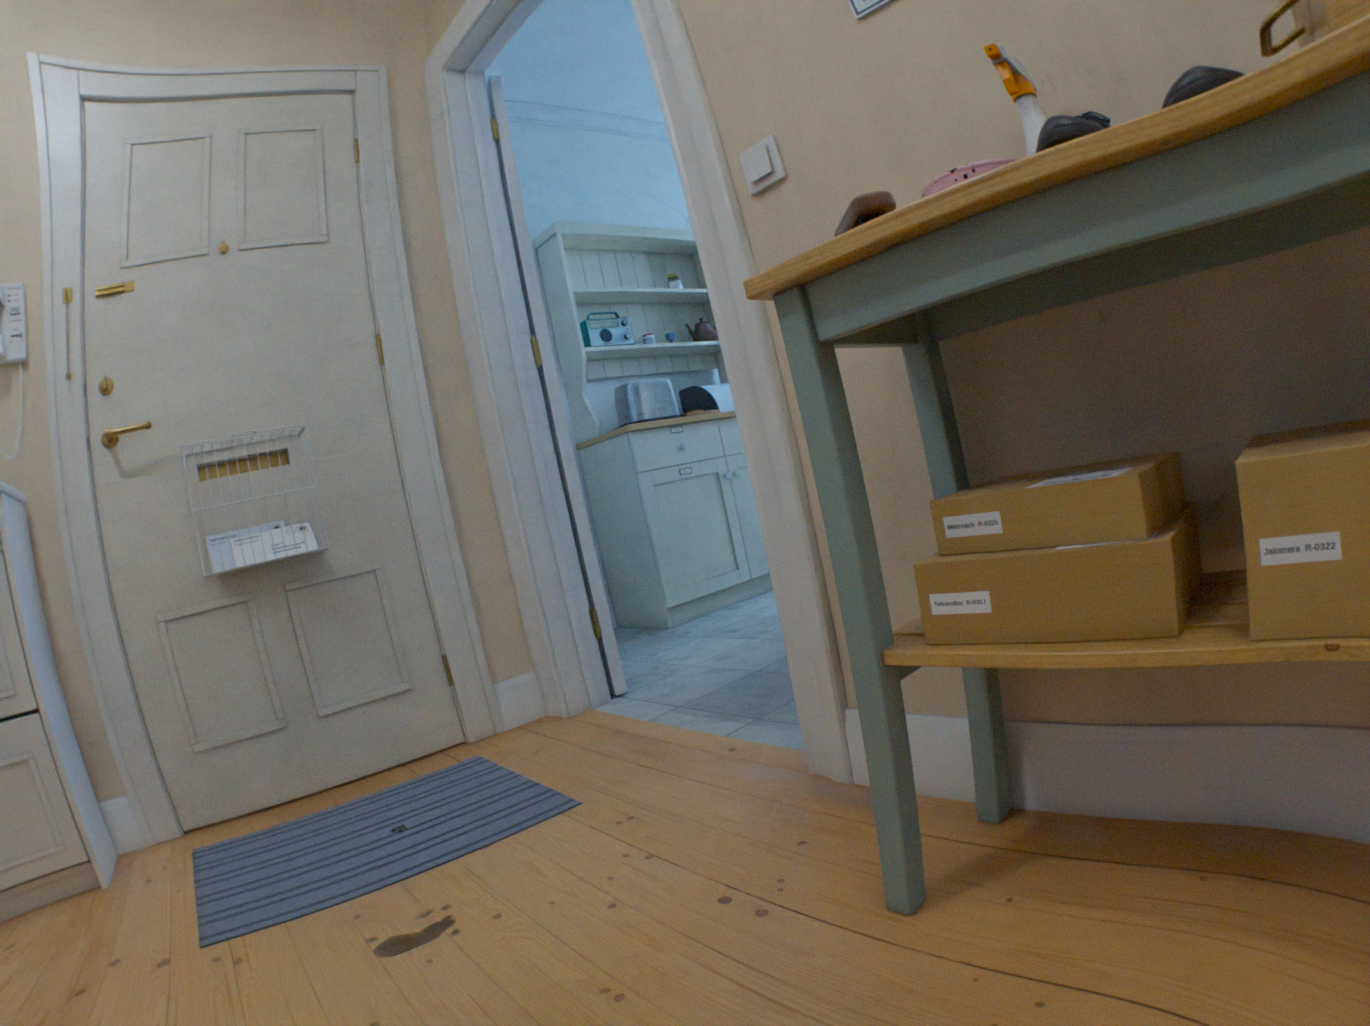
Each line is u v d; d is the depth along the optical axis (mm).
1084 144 438
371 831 1359
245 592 1601
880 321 674
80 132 1302
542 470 2022
